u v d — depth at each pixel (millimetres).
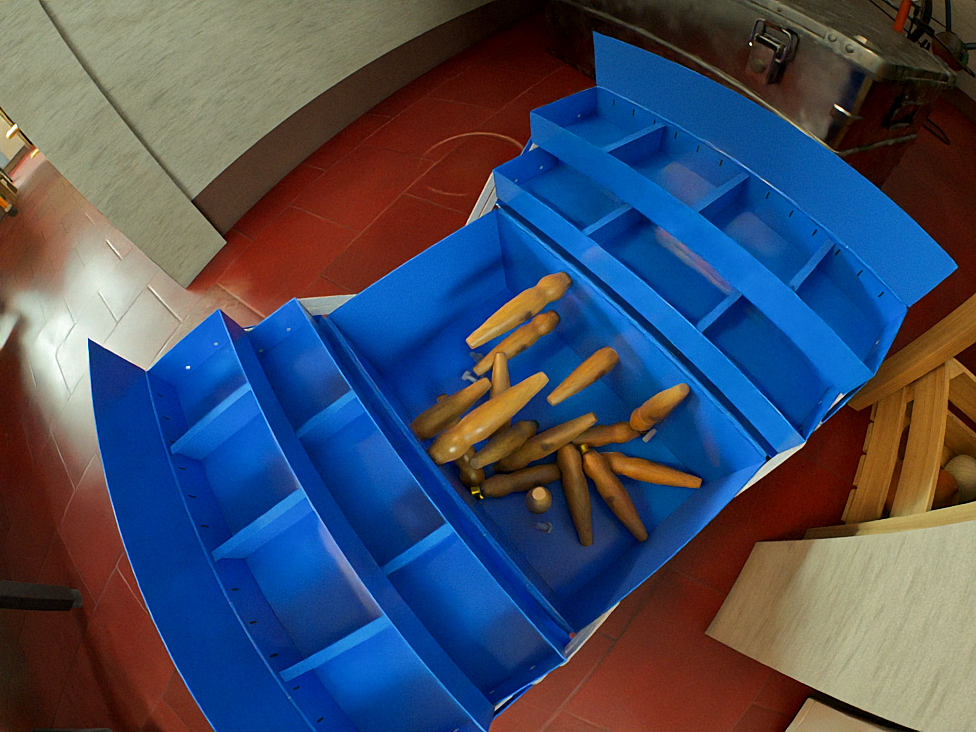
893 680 100
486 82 791
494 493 411
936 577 118
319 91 666
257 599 222
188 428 290
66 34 221
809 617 212
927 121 690
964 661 64
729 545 384
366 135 748
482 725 161
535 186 396
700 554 386
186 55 406
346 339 390
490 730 331
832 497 380
